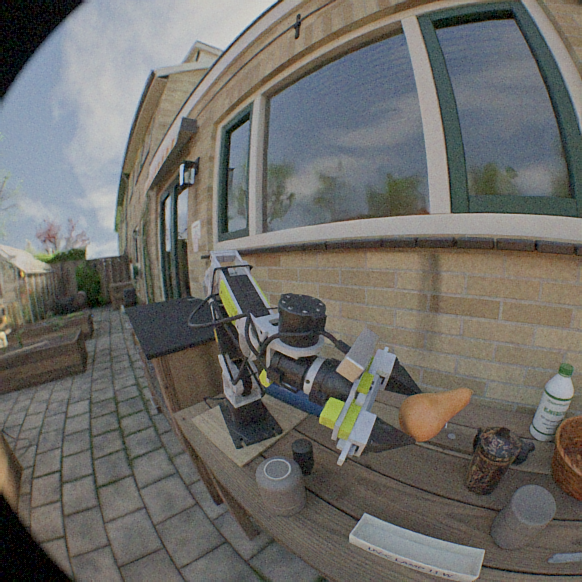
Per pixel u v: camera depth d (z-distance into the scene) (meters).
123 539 0.413
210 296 0.442
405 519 0.276
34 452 0.506
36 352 1.242
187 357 0.769
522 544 0.141
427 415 0.248
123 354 2.526
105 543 0.331
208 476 0.808
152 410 1.525
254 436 0.484
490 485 0.274
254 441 0.469
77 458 0.729
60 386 1.385
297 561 0.582
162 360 0.684
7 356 0.911
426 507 0.294
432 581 0.150
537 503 0.168
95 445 0.923
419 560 0.191
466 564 0.160
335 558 0.213
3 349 0.909
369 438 0.227
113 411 1.357
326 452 0.463
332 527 0.273
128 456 0.968
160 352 0.663
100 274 5.587
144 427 1.295
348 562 0.205
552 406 0.351
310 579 0.495
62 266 4.507
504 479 0.304
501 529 0.177
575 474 0.188
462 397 0.276
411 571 0.175
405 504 0.309
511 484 0.285
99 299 5.805
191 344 0.762
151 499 0.729
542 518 0.139
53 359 1.444
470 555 0.171
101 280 5.855
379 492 0.345
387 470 0.400
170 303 1.519
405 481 0.364
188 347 0.753
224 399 0.657
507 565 0.130
